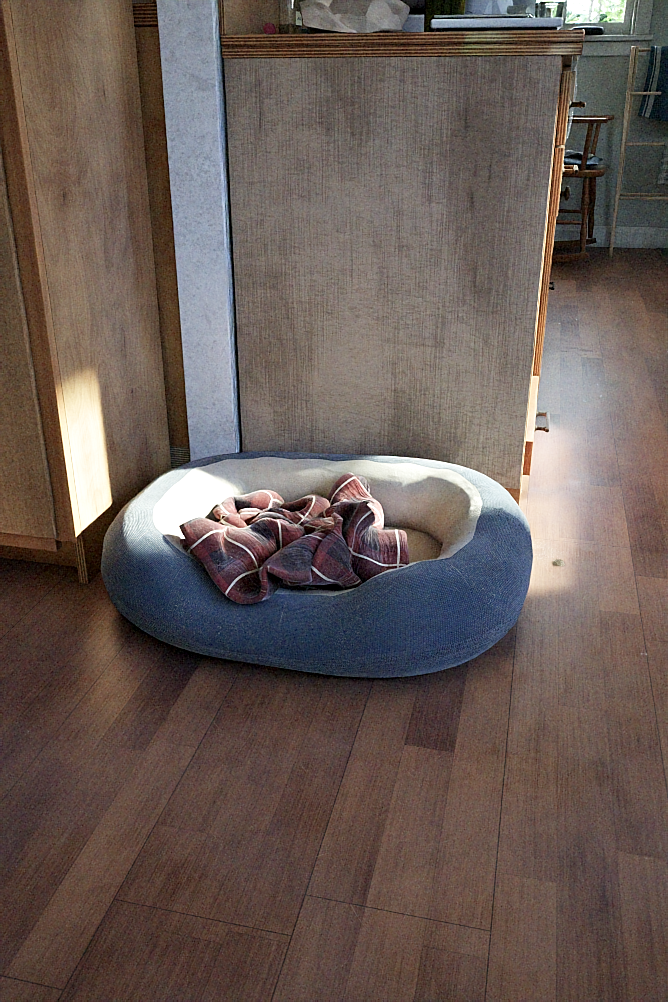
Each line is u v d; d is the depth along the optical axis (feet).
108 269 4.885
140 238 5.233
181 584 4.245
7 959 2.847
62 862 3.204
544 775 3.609
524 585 4.347
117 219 4.931
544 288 6.778
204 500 5.068
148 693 4.103
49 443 4.609
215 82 4.933
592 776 3.603
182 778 3.595
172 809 3.440
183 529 4.418
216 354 5.609
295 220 5.224
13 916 2.995
